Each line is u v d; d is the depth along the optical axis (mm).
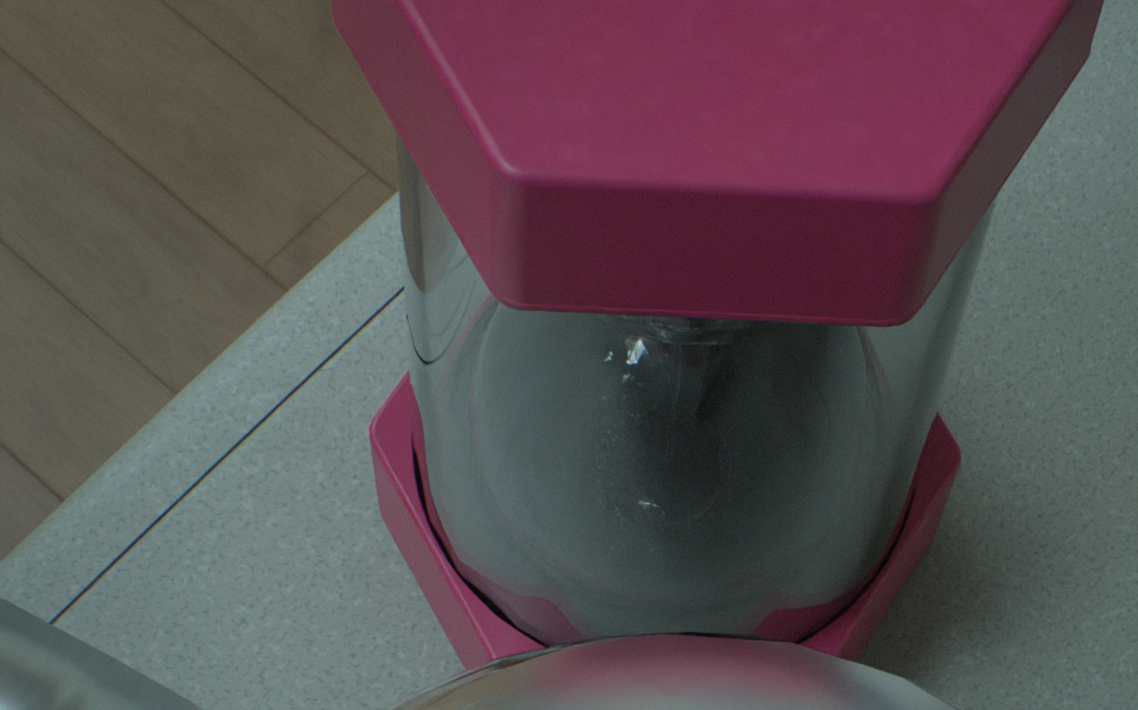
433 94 302
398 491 425
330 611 446
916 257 307
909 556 438
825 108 298
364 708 441
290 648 443
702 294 314
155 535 448
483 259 313
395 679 443
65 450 1424
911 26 303
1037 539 461
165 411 457
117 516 448
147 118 1491
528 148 294
